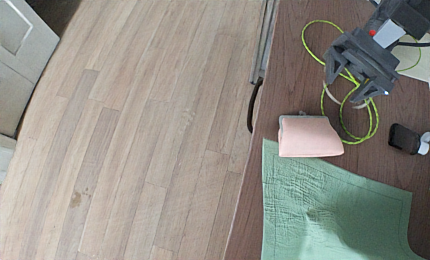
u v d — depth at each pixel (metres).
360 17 0.450
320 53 0.420
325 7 0.458
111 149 1.151
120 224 1.036
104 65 1.312
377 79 0.288
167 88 1.246
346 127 0.374
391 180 0.343
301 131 0.333
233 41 1.327
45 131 1.195
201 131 1.166
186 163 1.119
